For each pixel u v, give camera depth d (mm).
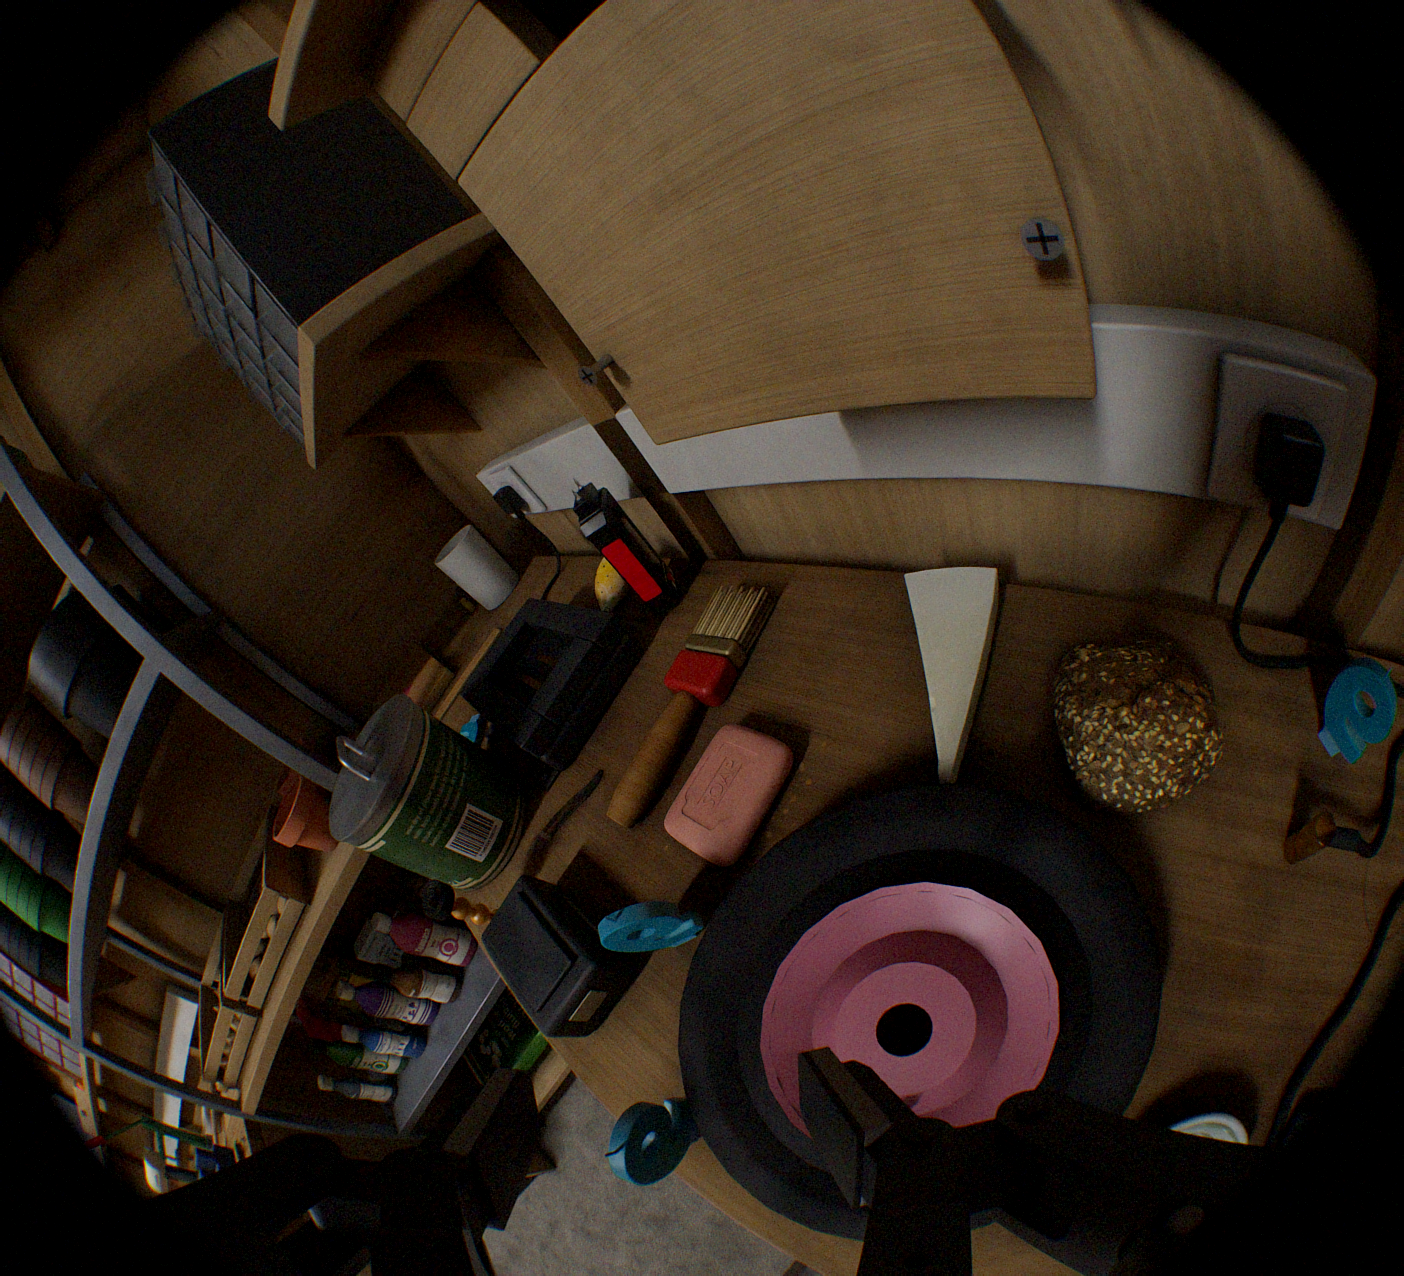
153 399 385
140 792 437
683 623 458
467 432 592
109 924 315
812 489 390
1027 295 59
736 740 308
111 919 325
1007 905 146
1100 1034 90
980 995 126
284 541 691
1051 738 215
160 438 426
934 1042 121
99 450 310
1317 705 92
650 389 144
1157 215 69
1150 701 155
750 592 395
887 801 212
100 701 250
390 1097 581
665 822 299
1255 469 94
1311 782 81
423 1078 613
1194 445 125
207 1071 259
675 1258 445
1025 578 321
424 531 918
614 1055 225
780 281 88
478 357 327
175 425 446
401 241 197
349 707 846
